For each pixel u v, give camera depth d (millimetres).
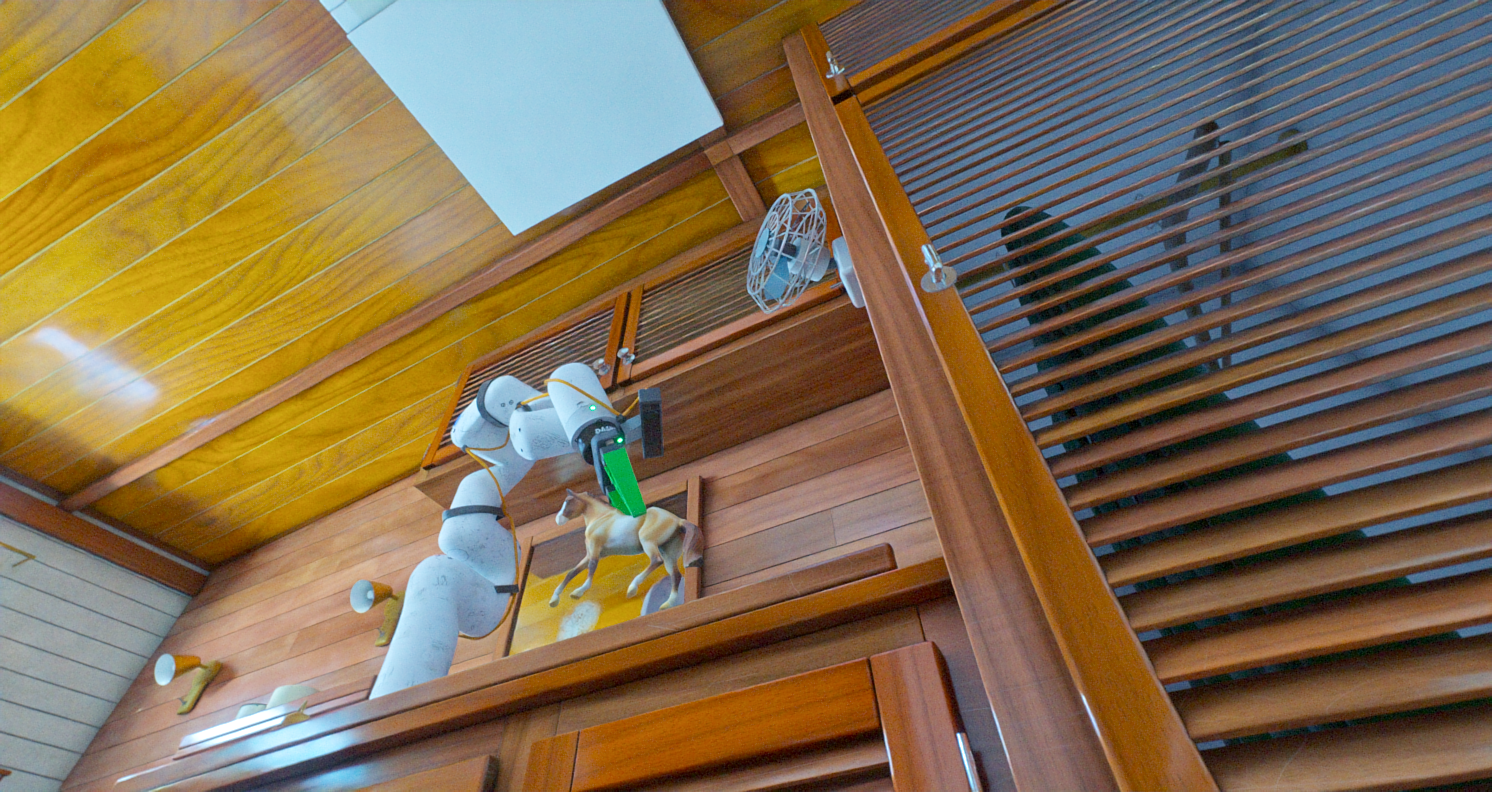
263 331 1757
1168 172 524
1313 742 270
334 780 718
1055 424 427
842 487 1272
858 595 551
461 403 1713
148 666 2076
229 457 2034
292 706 1350
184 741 1442
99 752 1864
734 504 1375
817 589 576
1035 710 329
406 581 1739
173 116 1400
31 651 1882
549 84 1378
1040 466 397
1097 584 336
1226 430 444
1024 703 333
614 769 549
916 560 1093
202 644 2014
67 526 2028
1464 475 305
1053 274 516
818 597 568
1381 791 246
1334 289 961
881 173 739
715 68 1438
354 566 1915
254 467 2072
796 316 1289
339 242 1617
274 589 2042
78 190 1479
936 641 517
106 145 1425
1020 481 396
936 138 749
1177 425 382
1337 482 321
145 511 2146
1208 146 714
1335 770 256
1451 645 272
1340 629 284
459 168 1493
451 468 1517
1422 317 357
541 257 1654
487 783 607
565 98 1398
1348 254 904
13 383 1785
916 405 505
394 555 1855
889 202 688
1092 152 587
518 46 1326
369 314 1757
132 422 1909
